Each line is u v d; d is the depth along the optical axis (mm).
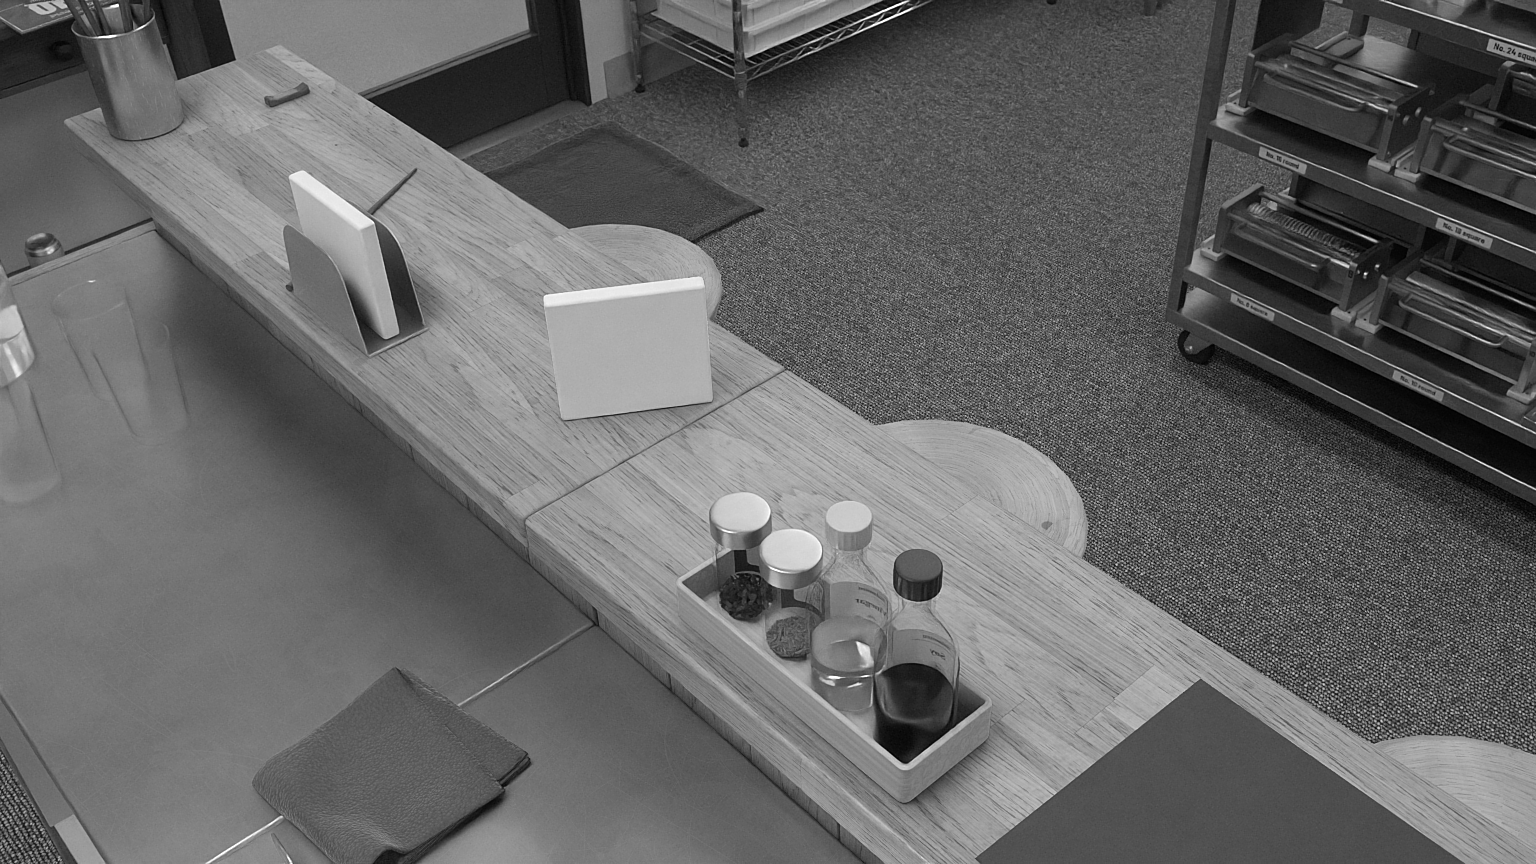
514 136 3802
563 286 1372
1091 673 992
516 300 1357
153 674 1225
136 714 1193
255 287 1395
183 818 1113
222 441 1457
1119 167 3567
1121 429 2819
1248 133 2585
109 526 1367
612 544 1105
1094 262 3258
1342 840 885
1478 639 2384
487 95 3761
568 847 1081
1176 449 2769
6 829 2211
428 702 1179
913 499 1130
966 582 1061
